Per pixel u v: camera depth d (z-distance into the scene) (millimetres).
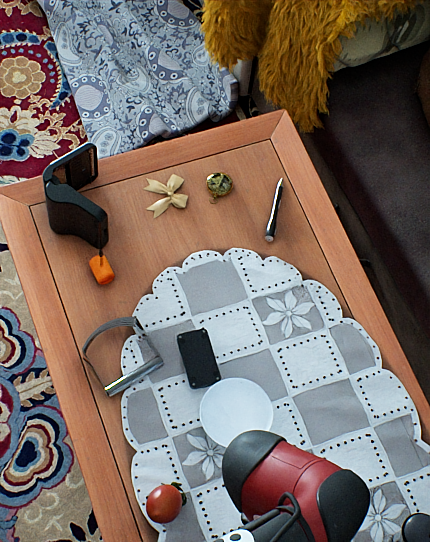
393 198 2197
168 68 2677
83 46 2721
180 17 2810
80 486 2262
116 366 1850
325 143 2321
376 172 2222
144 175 2030
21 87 2719
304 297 1929
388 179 2215
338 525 1175
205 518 1734
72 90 2697
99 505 1738
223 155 2062
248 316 1905
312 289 1936
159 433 1797
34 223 1982
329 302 1928
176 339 1880
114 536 1716
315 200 2028
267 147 2077
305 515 1161
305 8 2123
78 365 1845
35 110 2690
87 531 2220
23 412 2328
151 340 1874
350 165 2249
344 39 2066
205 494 1755
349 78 2326
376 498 1769
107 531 1719
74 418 1802
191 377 1806
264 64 2329
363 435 1817
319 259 1971
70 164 1918
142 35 2708
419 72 2259
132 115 2628
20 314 2433
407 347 2322
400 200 2194
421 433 1829
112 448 1783
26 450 2290
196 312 1903
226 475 1304
